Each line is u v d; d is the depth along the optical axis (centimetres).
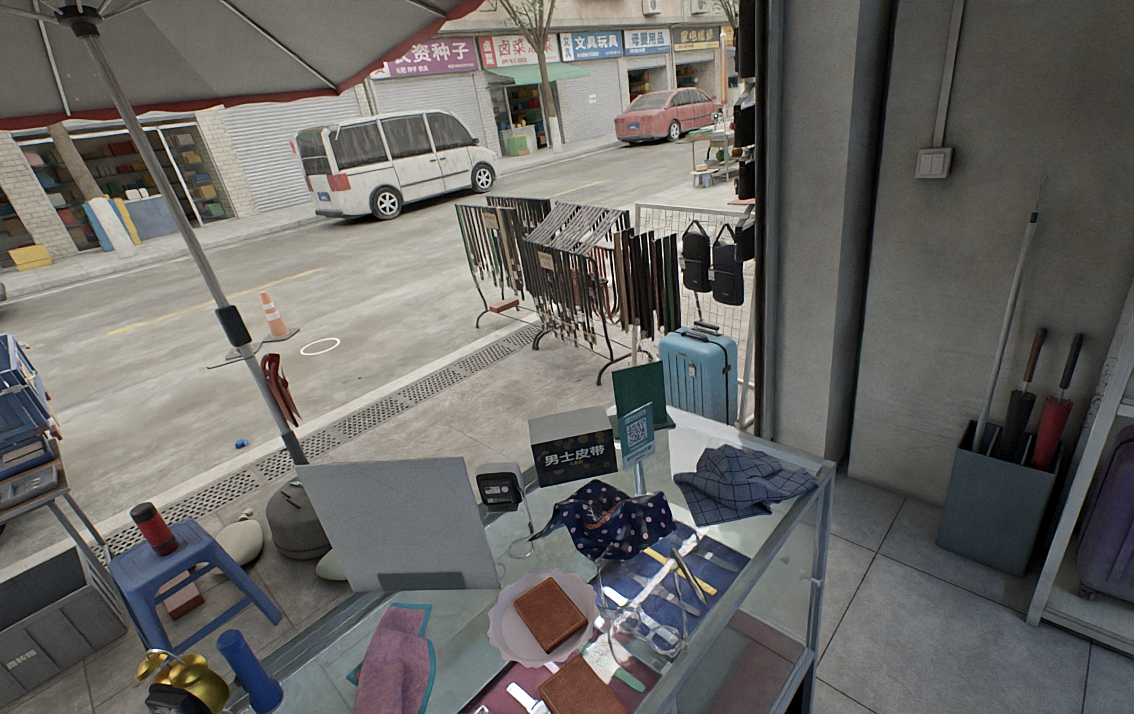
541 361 389.9
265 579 232.3
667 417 129.0
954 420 198.5
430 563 88.6
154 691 71.8
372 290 619.0
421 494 81.8
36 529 288.4
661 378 121.8
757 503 100.1
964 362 188.1
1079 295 159.4
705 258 261.0
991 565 188.1
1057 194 153.5
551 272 354.0
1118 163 142.8
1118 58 135.2
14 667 193.1
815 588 123.0
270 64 326.6
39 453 207.4
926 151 167.2
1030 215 159.5
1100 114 141.4
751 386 316.4
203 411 391.5
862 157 183.4
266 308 500.6
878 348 206.9
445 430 322.5
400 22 284.5
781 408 231.5
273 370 227.2
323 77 362.7
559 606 83.9
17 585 216.0
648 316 303.5
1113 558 151.7
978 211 167.7
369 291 617.0
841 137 172.0
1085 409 169.9
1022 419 170.5
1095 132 143.4
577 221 346.0
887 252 190.6
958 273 178.2
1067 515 148.6
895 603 181.4
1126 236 147.4
